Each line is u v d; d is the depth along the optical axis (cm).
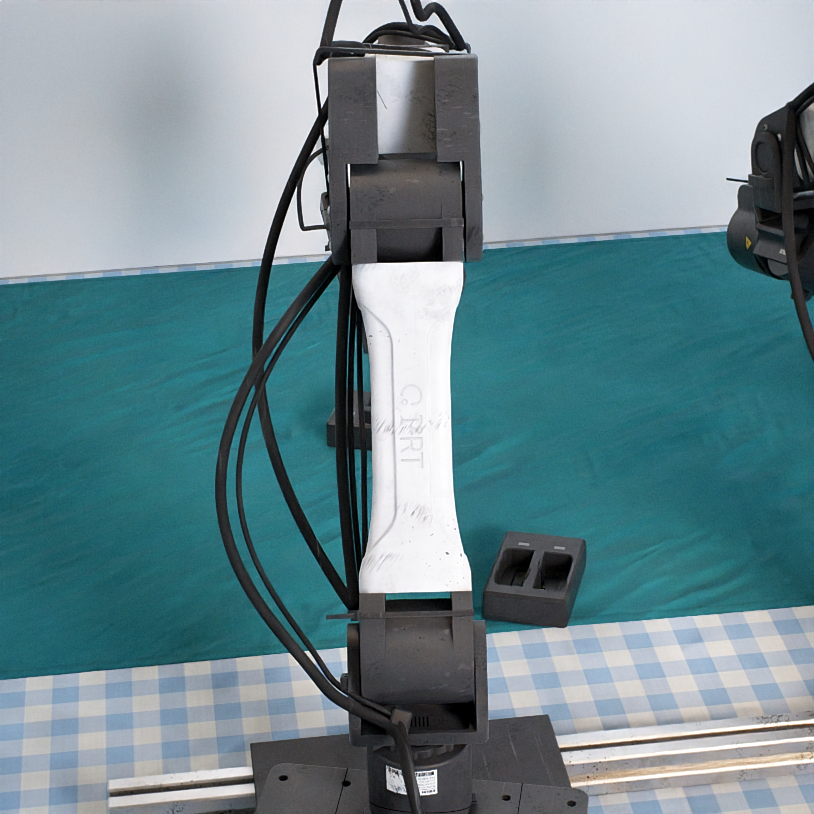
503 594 151.5
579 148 209.9
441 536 121.2
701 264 207.3
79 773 138.1
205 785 132.4
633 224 214.7
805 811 133.0
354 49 125.3
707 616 152.7
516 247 212.0
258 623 153.0
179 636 151.8
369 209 122.4
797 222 149.8
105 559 161.2
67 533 164.8
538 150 209.5
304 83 202.9
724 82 208.7
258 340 135.4
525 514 165.8
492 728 135.4
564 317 197.3
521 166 210.0
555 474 171.3
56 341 195.2
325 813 126.7
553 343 192.5
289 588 157.1
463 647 120.4
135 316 199.6
